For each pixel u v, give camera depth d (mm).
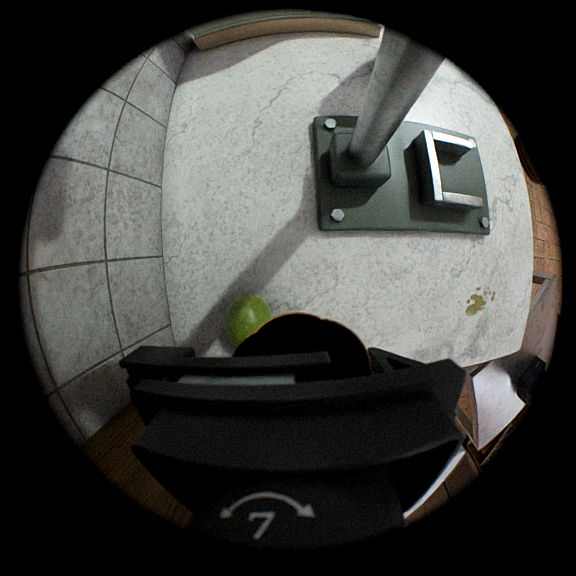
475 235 223
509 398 312
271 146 239
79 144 107
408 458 53
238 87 228
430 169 183
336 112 222
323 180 226
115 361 178
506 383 309
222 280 272
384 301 252
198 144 248
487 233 208
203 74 227
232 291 272
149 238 246
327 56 204
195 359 72
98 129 125
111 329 179
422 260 239
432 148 177
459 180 203
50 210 95
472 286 234
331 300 260
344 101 218
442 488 1064
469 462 927
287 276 261
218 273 271
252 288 269
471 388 337
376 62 64
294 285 262
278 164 242
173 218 267
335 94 217
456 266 234
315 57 207
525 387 259
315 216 247
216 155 248
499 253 220
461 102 186
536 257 925
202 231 265
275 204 250
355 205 226
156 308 260
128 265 210
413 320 251
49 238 100
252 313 221
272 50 210
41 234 89
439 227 217
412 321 251
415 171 211
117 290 192
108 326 175
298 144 235
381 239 242
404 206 219
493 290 229
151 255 252
